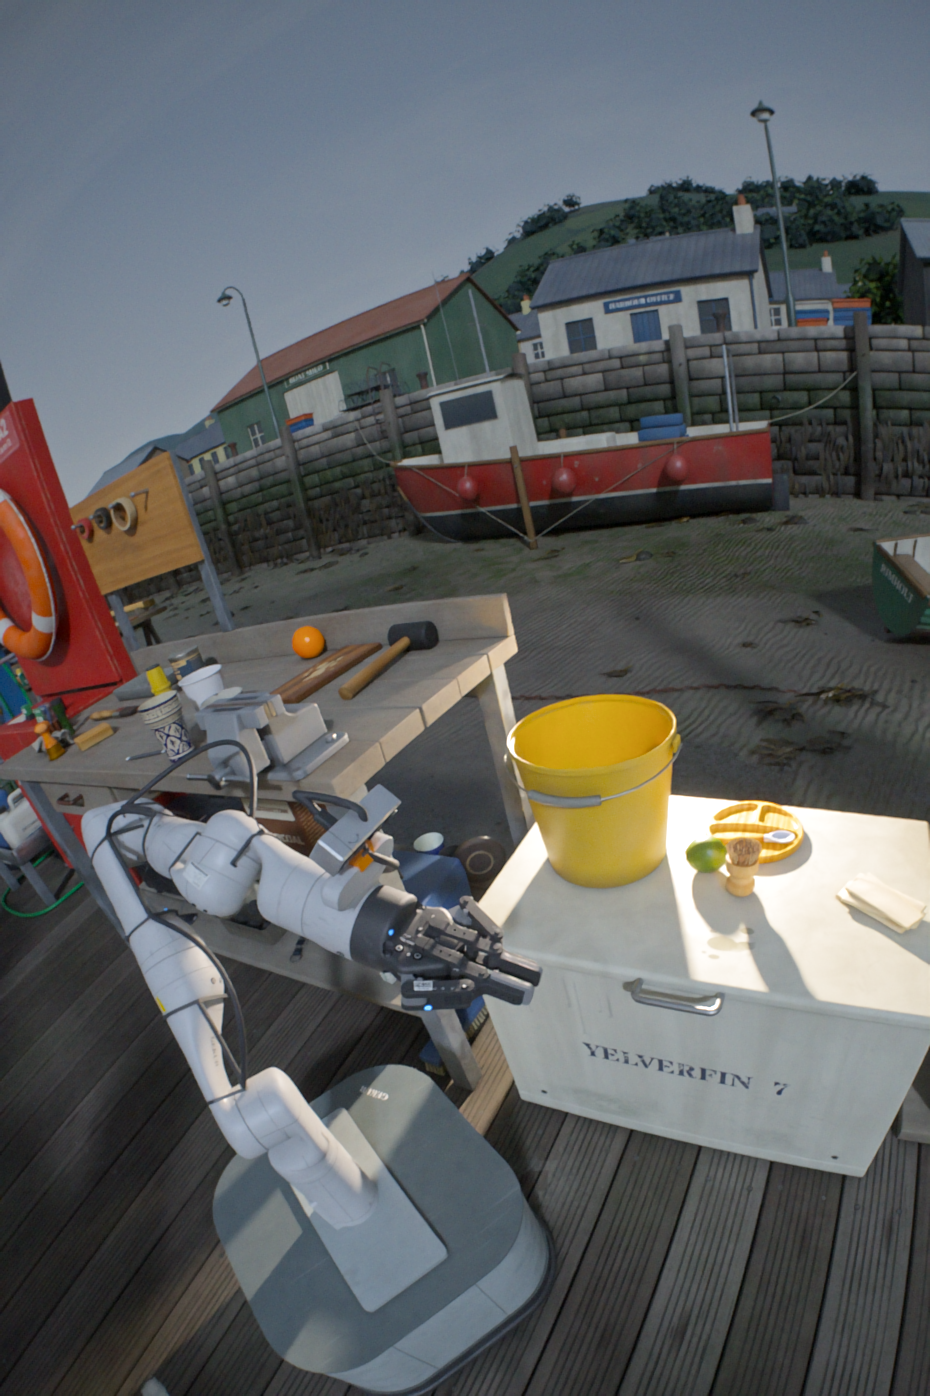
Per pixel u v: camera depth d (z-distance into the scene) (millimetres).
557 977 995
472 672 1126
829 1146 1022
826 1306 881
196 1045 680
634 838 987
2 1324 939
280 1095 690
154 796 1333
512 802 1444
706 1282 964
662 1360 867
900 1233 948
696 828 1148
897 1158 1065
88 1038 1682
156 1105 1448
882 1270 904
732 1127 1095
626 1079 1119
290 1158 742
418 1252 811
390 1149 968
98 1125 1408
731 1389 805
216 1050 707
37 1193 1236
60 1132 1394
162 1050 1610
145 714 951
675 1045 993
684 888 1023
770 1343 853
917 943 836
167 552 1390
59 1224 1163
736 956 887
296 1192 908
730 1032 918
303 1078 1474
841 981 813
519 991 513
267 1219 881
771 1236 1006
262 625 1459
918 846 1002
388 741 937
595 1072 1144
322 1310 755
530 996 516
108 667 1752
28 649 1716
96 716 1432
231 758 801
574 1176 1180
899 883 940
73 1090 1514
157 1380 877
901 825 1055
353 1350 705
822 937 883
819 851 1038
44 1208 1199
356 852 469
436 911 562
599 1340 913
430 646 1249
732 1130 1102
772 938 901
